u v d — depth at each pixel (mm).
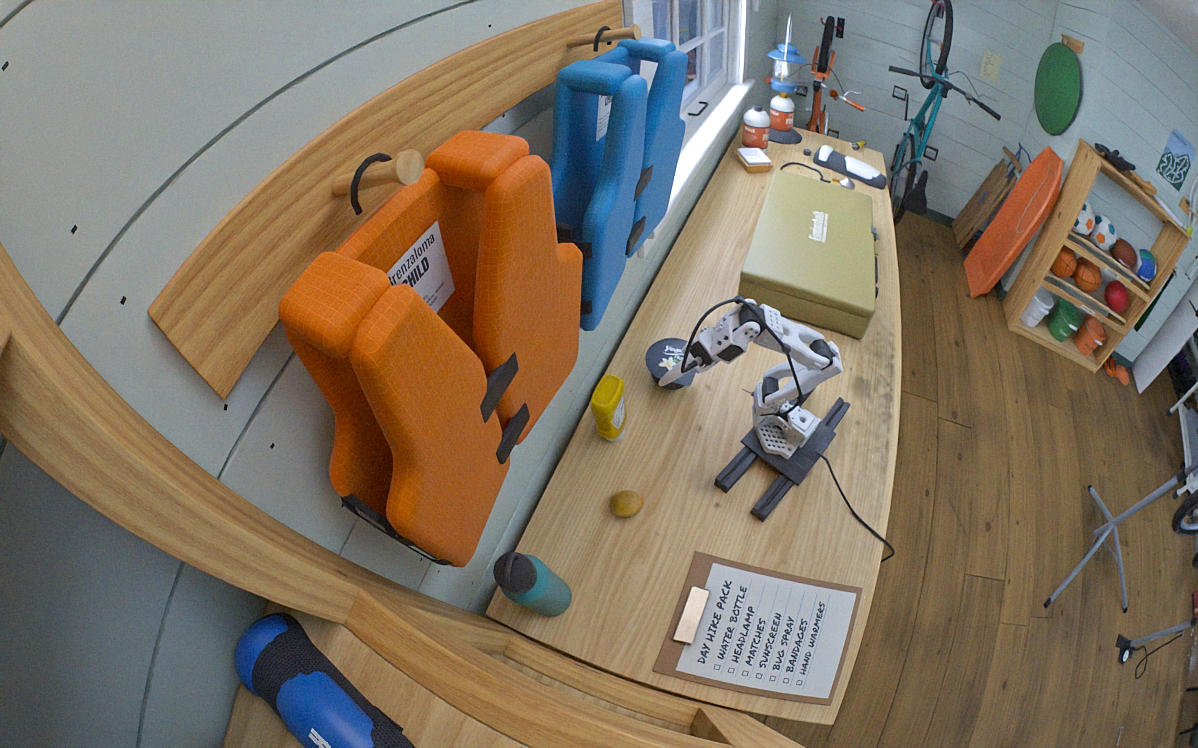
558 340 506
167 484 106
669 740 225
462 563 437
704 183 1437
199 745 118
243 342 208
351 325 201
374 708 202
